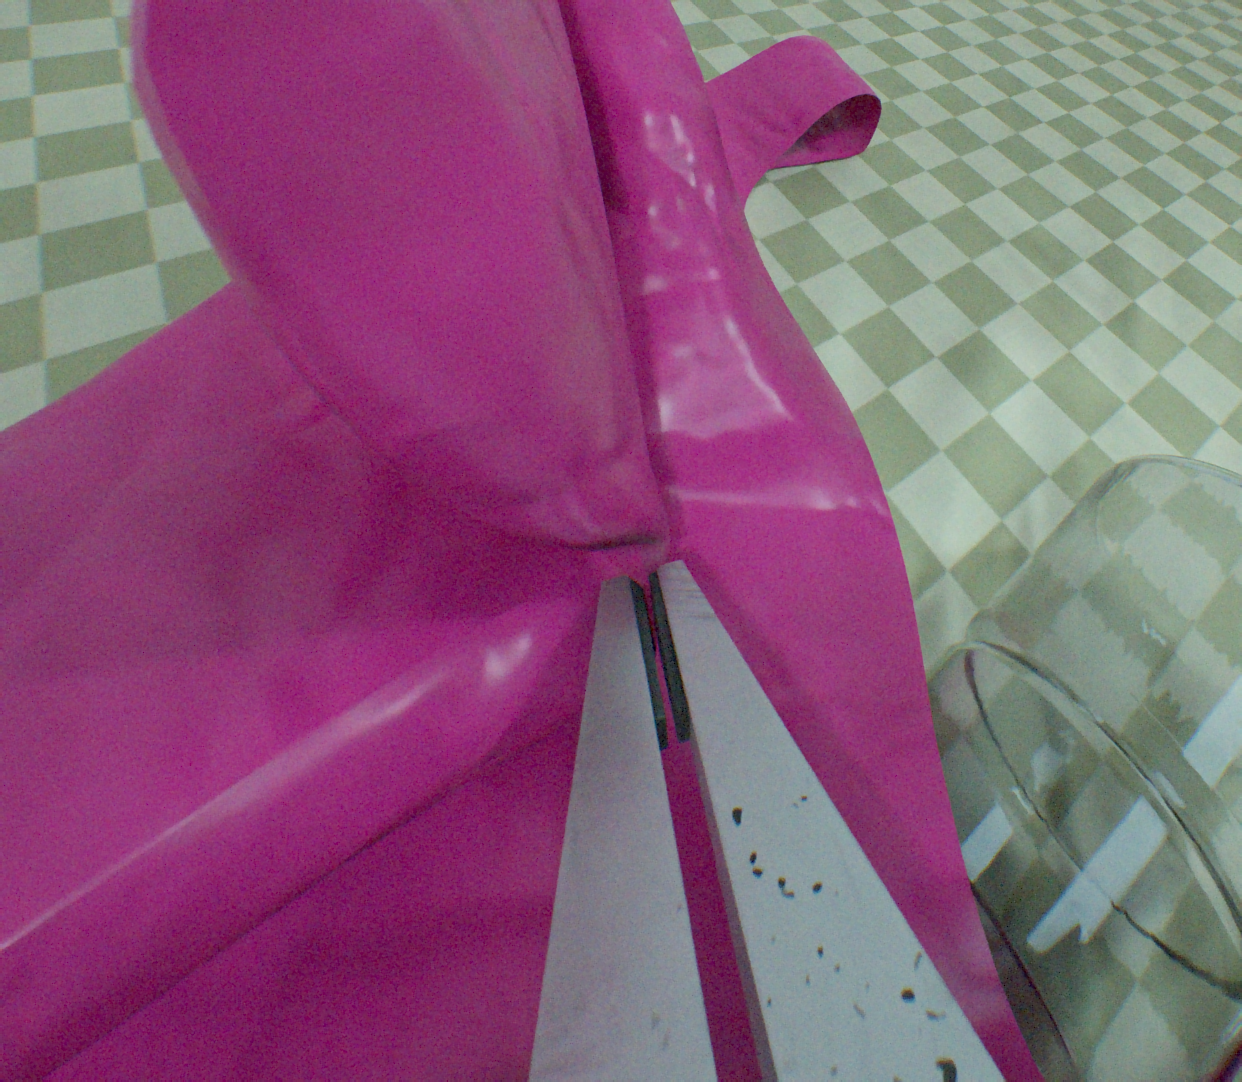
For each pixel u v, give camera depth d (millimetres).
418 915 101
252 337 173
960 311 265
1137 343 272
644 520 119
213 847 84
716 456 170
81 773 84
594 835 84
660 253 186
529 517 98
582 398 101
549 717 116
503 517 97
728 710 100
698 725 98
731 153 302
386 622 111
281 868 89
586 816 86
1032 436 230
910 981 68
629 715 100
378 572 121
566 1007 68
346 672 101
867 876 78
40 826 79
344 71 59
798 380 193
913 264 279
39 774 83
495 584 123
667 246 187
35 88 251
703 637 114
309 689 98
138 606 107
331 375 70
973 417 230
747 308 189
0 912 72
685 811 111
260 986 96
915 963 70
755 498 168
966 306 268
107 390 149
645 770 92
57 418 142
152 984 81
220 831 84
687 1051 64
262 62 52
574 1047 65
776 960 71
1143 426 242
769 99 310
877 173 319
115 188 227
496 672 112
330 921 102
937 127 359
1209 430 247
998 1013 92
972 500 208
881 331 250
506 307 84
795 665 136
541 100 101
